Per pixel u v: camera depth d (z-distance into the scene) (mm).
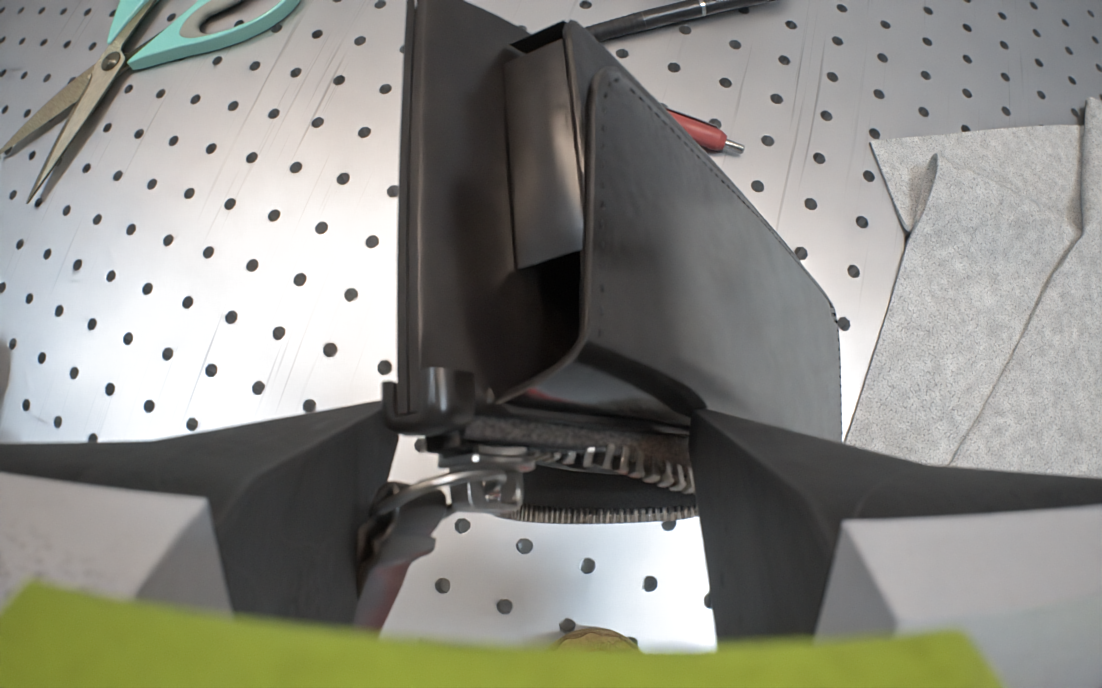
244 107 349
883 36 353
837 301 320
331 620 77
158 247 333
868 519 53
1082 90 347
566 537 300
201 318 324
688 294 104
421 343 86
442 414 83
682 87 345
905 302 316
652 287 95
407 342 88
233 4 360
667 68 348
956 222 313
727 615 79
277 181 339
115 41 356
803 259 331
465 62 101
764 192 332
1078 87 348
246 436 75
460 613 294
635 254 93
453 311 89
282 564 62
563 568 297
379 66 352
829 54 350
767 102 343
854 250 325
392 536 90
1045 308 309
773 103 343
